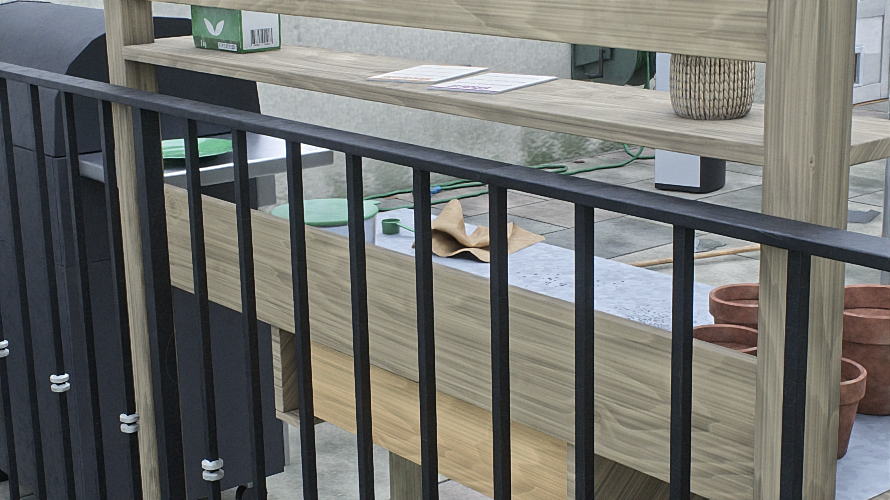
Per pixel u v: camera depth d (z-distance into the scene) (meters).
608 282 1.961
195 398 3.149
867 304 1.532
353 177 1.548
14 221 2.300
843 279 1.190
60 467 3.103
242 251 1.755
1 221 3.123
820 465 1.216
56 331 2.251
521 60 7.031
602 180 6.851
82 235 2.124
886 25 8.880
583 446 1.334
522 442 1.588
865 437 1.408
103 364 2.995
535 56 7.083
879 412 1.460
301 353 1.690
